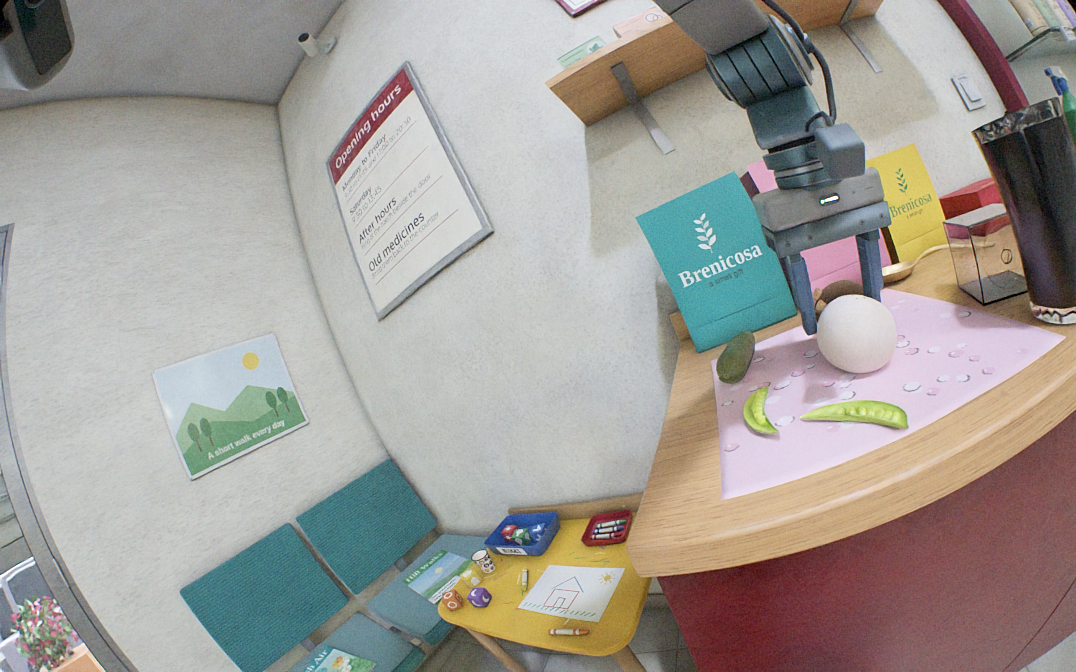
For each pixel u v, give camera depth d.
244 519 0.681
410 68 0.703
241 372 0.840
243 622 0.468
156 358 0.571
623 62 0.383
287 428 0.933
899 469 0.090
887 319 0.150
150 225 0.567
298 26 0.728
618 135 0.567
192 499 0.556
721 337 0.461
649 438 0.729
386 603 0.799
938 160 0.235
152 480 0.460
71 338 0.287
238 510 0.676
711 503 0.168
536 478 0.918
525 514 0.933
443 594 0.664
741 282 0.424
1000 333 0.071
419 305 0.933
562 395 0.801
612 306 0.686
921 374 0.122
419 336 0.967
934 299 0.168
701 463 0.215
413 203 0.830
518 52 0.579
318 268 1.161
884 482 0.092
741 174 0.486
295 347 1.063
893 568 0.101
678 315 0.613
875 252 0.160
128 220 0.479
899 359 0.154
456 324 0.888
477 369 0.898
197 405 0.668
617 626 0.441
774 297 0.404
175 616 0.327
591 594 0.553
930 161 0.249
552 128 0.619
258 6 0.485
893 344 0.148
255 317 0.941
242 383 0.834
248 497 0.724
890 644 0.097
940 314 0.146
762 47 0.112
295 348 1.062
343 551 0.863
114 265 0.441
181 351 0.659
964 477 0.062
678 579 0.183
